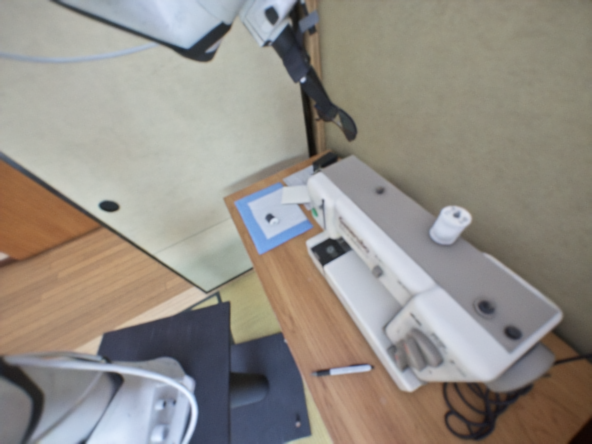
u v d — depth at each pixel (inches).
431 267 10.75
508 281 9.89
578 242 14.13
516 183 15.66
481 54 13.99
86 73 20.41
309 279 23.39
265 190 32.82
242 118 30.12
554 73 11.68
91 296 58.69
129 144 25.78
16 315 58.13
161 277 59.46
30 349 51.94
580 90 11.18
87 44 19.29
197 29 13.11
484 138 16.11
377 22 19.27
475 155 17.24
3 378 7.61
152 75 22.72
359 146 30.37
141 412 14.13
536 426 14.81
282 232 27.55
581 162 12.34
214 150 31.22
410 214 12.85
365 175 15.40
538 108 12.85
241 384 29.77
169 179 30.88
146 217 33.06
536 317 8.91
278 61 27.55
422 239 11.75
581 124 11.68
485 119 15.49
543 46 11.57
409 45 17.75
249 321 49.26
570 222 14.02
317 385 17.73
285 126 34.14
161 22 12.55
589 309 15.34
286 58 16.48
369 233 12.61
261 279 24.13
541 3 10.97
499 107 14.46
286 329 20.64
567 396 15.49
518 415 15.23
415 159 22.74
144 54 21.41
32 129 21.14
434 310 9.65
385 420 15.96
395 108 21.93
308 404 39.07
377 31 19.68
